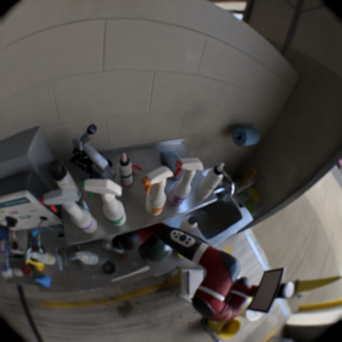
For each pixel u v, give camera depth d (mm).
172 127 745
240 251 1741
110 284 629
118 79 427
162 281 1342
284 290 281
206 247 445
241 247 1788
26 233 624
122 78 431
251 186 1687
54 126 429
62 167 362
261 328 761
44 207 368
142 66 423
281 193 1264
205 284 326
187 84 561
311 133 825
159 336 784
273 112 1039
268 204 1451
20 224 338
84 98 419
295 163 1059
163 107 618
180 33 352
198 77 547
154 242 705
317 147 792
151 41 351
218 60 496
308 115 805
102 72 377
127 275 696
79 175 555
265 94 797
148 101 561
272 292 335
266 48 467
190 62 473
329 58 333
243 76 612
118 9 208
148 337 753
